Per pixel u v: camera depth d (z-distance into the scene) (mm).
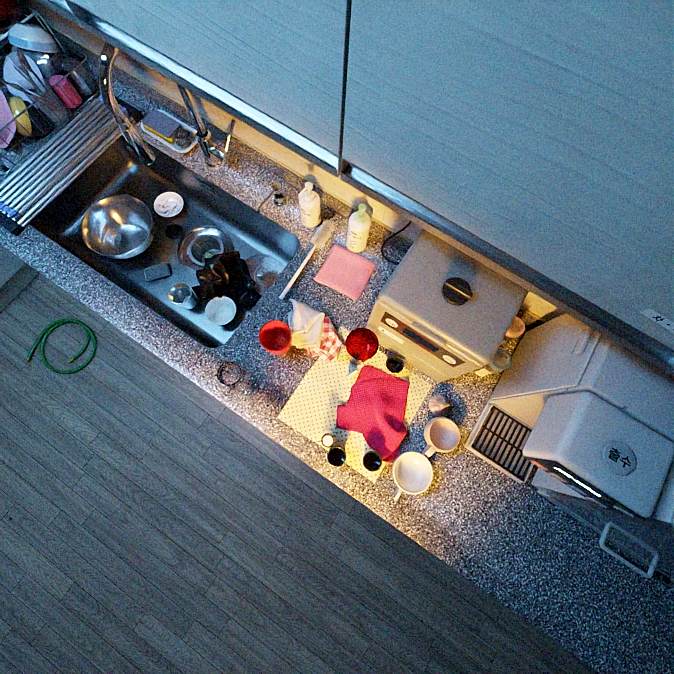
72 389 1756
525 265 384
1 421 1704
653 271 301
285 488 1669
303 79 348
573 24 201
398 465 902
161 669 1468
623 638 827
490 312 696
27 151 1125
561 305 403
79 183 1230
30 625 1492
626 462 552
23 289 1881
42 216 1184
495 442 900
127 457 1681
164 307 1213
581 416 575
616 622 835
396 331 808
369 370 971
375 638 1523
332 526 1633
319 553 1602
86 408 1734
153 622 1510
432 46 254
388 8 250
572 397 611
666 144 222
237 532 1613
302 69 338
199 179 1166
